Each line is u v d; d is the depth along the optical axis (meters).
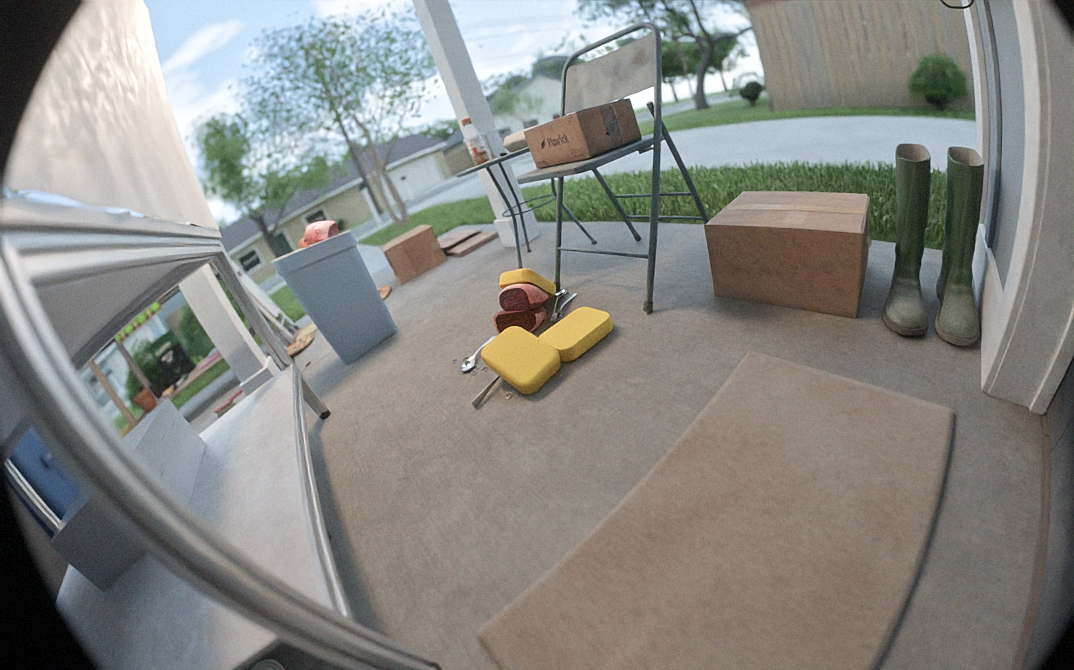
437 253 2.339
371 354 1.450
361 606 0.488
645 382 0.800
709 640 0.330
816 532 0.392
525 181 1.045
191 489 0.536
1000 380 0.370
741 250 0.857
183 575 0.155
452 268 2.159
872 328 0.668
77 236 0.151
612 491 0.591
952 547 0.270
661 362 0.839
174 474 0.503
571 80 1.145
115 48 0.219
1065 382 0.243
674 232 1.511
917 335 0.578
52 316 0.206
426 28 1.482
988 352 0.415
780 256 0.787
